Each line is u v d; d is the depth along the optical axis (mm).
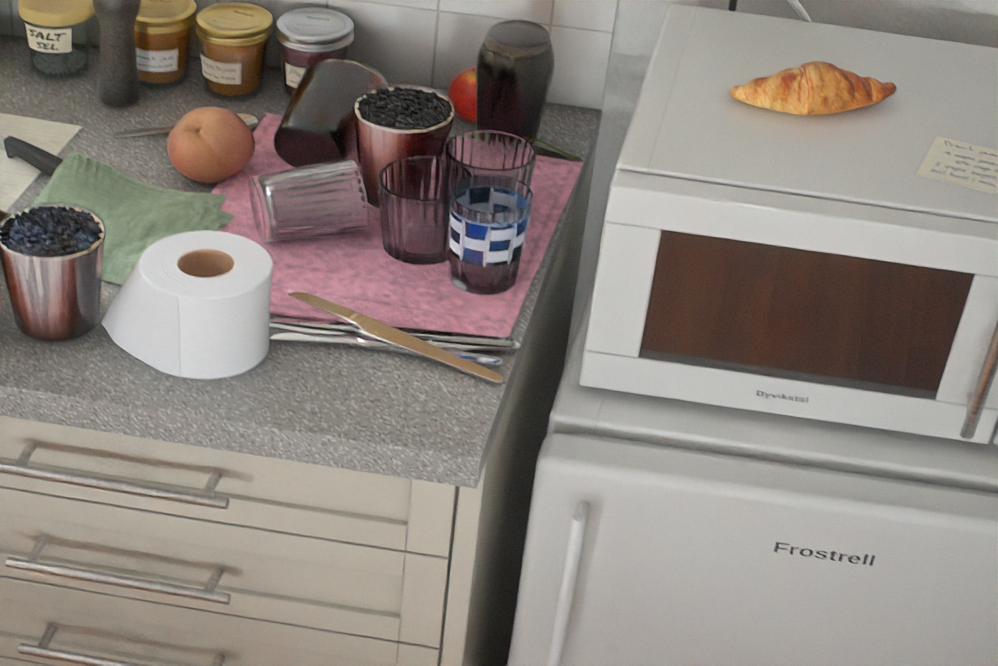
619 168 1793
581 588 1975
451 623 1981
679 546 1914
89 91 2206
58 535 2003
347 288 1943
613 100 2231
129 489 1864
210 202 2035
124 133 2138
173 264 1797
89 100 2192
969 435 1835
